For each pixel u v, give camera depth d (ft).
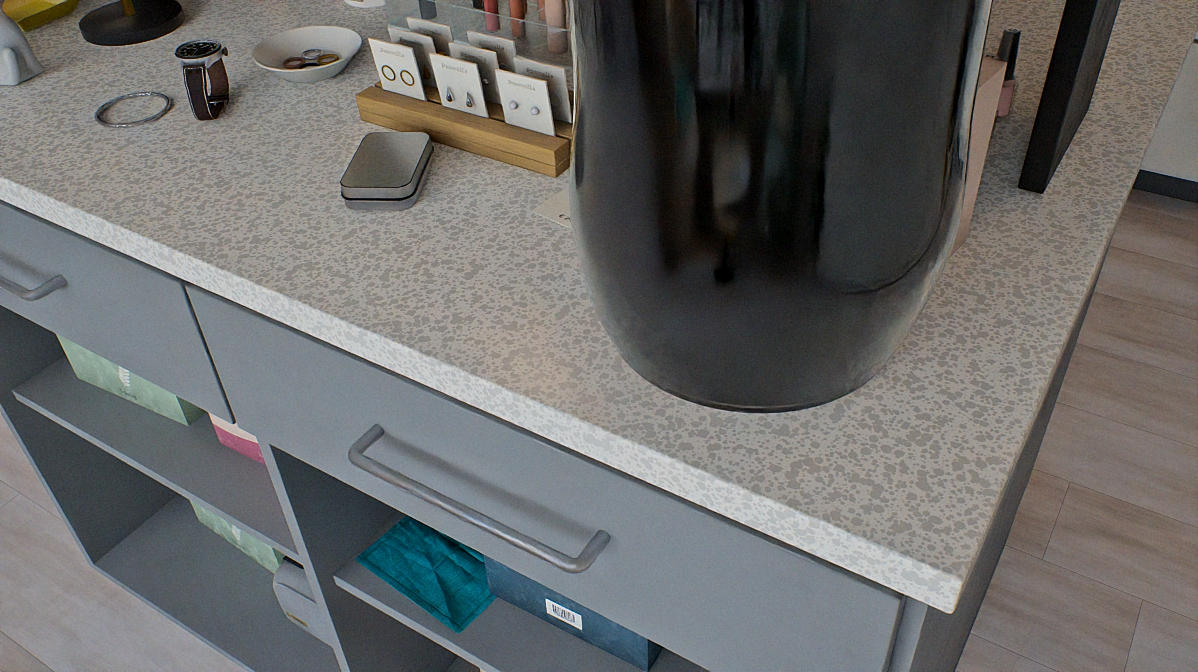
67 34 3.666
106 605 5.279
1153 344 6.517
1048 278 2.288
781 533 1.845
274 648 4.661
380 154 2.719
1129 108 2.891
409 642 4.169
